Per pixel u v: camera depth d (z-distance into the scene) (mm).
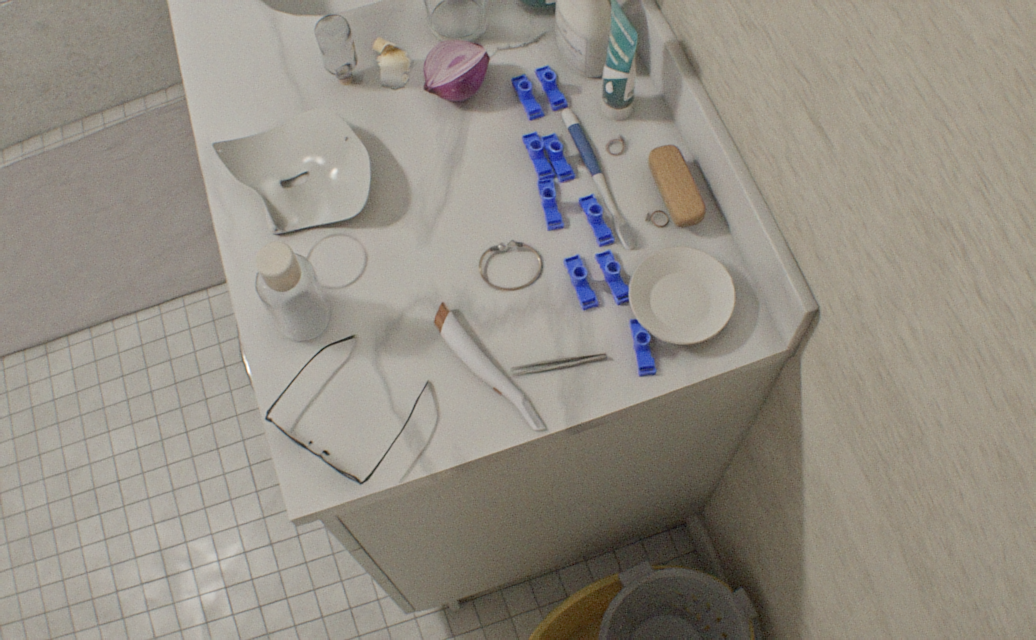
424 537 1239
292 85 1205
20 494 1865
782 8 833
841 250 884
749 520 1451
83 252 2076
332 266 1104
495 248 1098
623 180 1138
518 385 1043
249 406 1933
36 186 2150
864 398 932
